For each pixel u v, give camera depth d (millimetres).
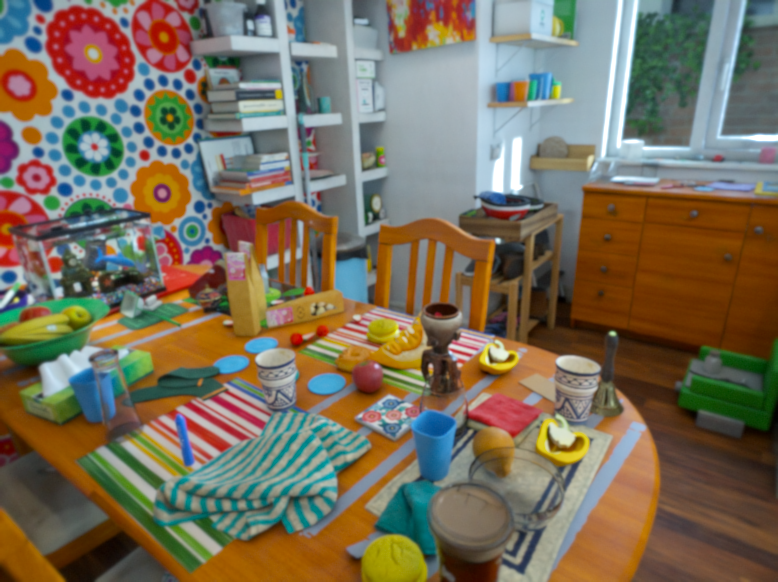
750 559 1504
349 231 2839
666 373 2497
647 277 2649
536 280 3145
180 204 2197
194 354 1286
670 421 2138
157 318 1507
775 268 2305
